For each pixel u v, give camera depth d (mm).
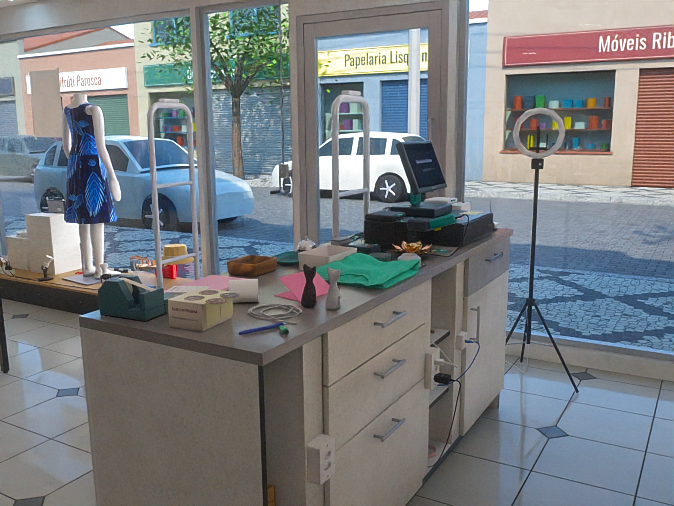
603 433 2998
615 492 2511
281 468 1710
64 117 5210
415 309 2164
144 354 1599
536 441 2931
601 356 3772
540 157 3380
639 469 2677
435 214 2753
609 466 2705
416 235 2608
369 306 1837
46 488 2578
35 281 5277
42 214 5564
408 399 2183
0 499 2500
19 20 5851
